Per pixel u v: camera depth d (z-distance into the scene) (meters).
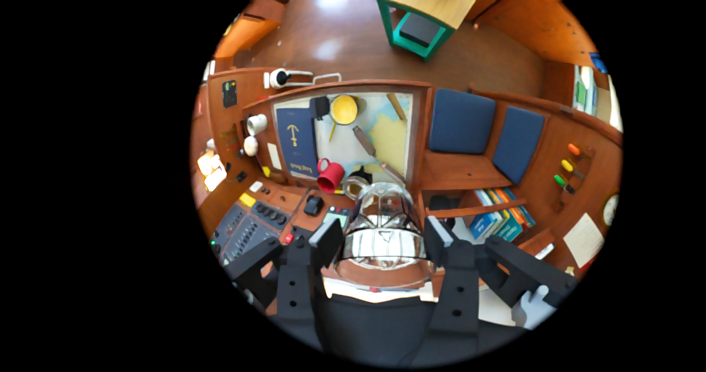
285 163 0.460
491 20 0.603
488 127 0.761
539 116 0.354
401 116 0.372
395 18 0.740
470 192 0.557
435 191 0.568
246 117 0.306
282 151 0.407
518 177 0.489
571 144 0.199
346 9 0.629
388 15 0.408
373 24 0.759
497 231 0.461
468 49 0.878
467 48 0.874
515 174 0.511
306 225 0.352
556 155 0.291
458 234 0.577
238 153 0.298
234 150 0.277
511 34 0.667
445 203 0.610
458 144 0.813
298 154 0.417
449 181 0.575
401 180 0.466
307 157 0.424
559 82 0.654
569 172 0.215
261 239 0.200
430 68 0.987
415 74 1.013
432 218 0.085
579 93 0.415
